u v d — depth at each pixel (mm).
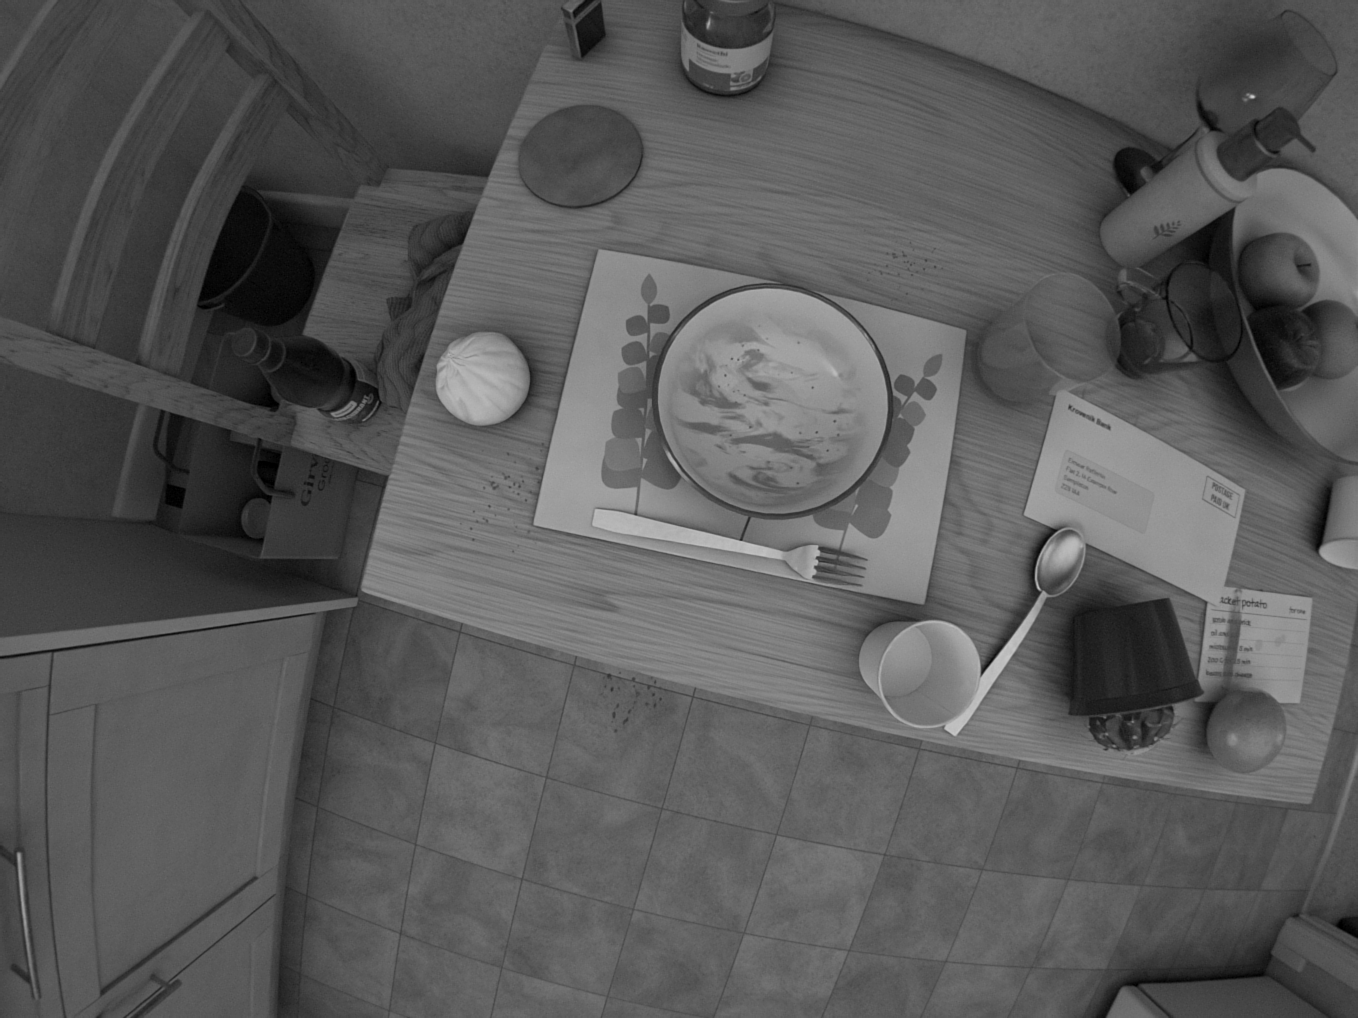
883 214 473
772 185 474
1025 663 460
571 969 1175
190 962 754
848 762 1189
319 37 621
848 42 480
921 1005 1168
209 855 818
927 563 459
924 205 473
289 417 757
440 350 470
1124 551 460
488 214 474
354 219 766
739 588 463
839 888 1180
